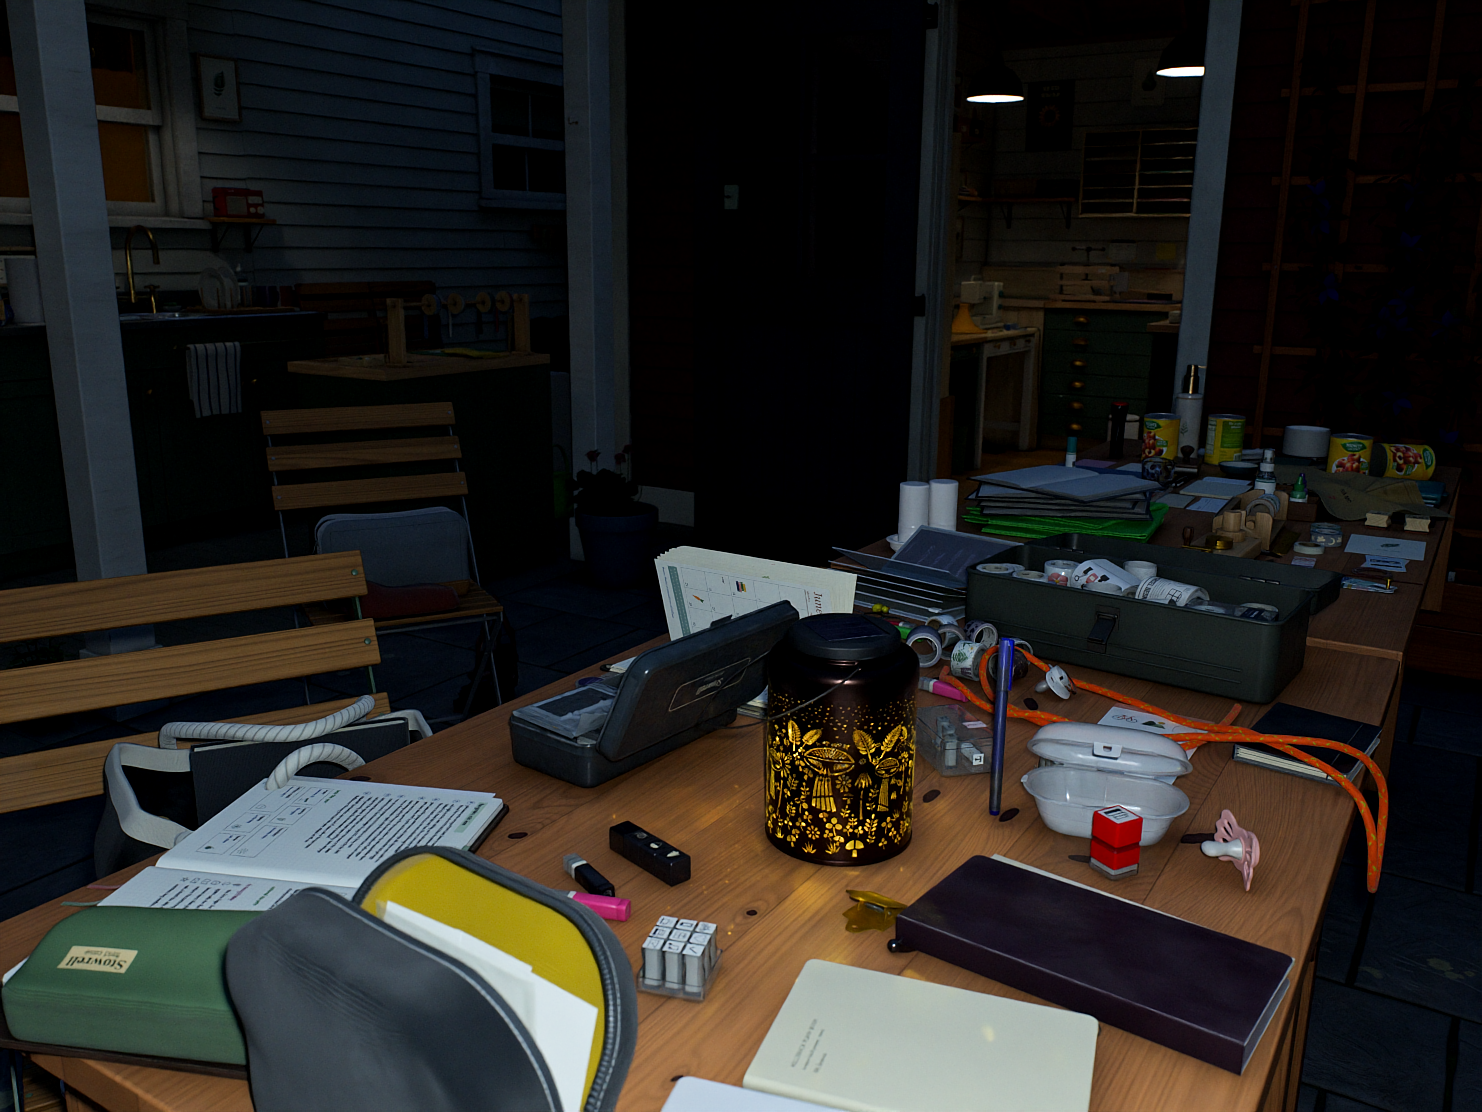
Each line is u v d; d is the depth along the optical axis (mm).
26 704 1250
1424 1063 1835
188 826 1189
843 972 740
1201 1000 711
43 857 2412
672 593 1347
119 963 701
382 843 910
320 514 4196
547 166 10962
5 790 1219
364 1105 512
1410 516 2021
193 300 5366
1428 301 3514
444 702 3254
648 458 5138
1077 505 1937
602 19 4295
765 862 908
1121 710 1214
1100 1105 652
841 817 892
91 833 2513
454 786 1031
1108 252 7732
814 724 881
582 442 4622
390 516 2595
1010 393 7557
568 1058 563
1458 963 2095
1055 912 808
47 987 682
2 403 4269
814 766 888
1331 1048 1868
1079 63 7599
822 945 800
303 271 5861
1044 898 826
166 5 5082
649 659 956
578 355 4549
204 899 829
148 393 4688
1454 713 3247
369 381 3932
